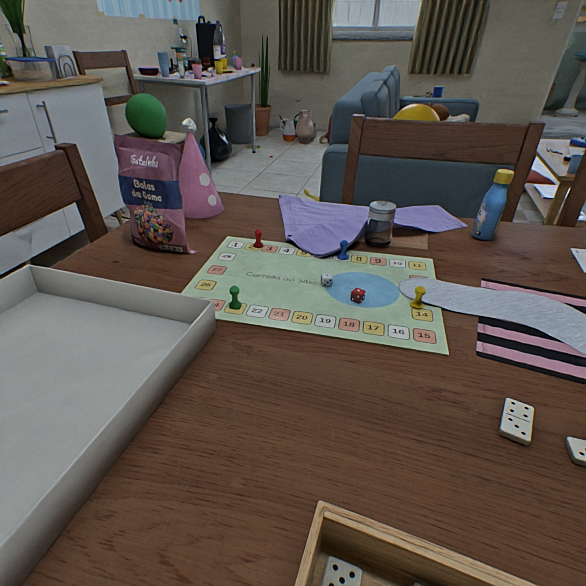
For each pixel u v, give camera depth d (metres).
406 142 1.033
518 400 0.440
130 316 0.548
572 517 0.341
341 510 0.295
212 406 0.424
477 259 0.705
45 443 0.385
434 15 4.327
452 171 1.915
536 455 0.386
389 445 0.388
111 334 0.516
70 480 0.319
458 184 1.935
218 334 0.523
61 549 0.314
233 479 0.357
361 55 4.733
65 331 0.520
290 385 0.450
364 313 0.563
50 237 2.080
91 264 0.671
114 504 0.340
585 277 0.658
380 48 4.655
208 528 0.324
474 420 0.416
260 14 4.812
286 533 0.322
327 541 0.312
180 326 0.531
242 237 0.768
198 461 0.371
